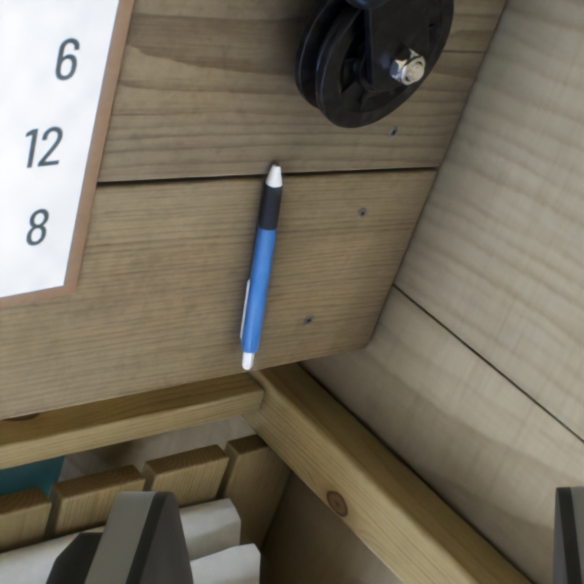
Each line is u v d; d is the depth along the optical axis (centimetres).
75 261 59.6
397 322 81.4
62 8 50.4
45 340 61.9
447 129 74.7
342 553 87.9
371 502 78.4
